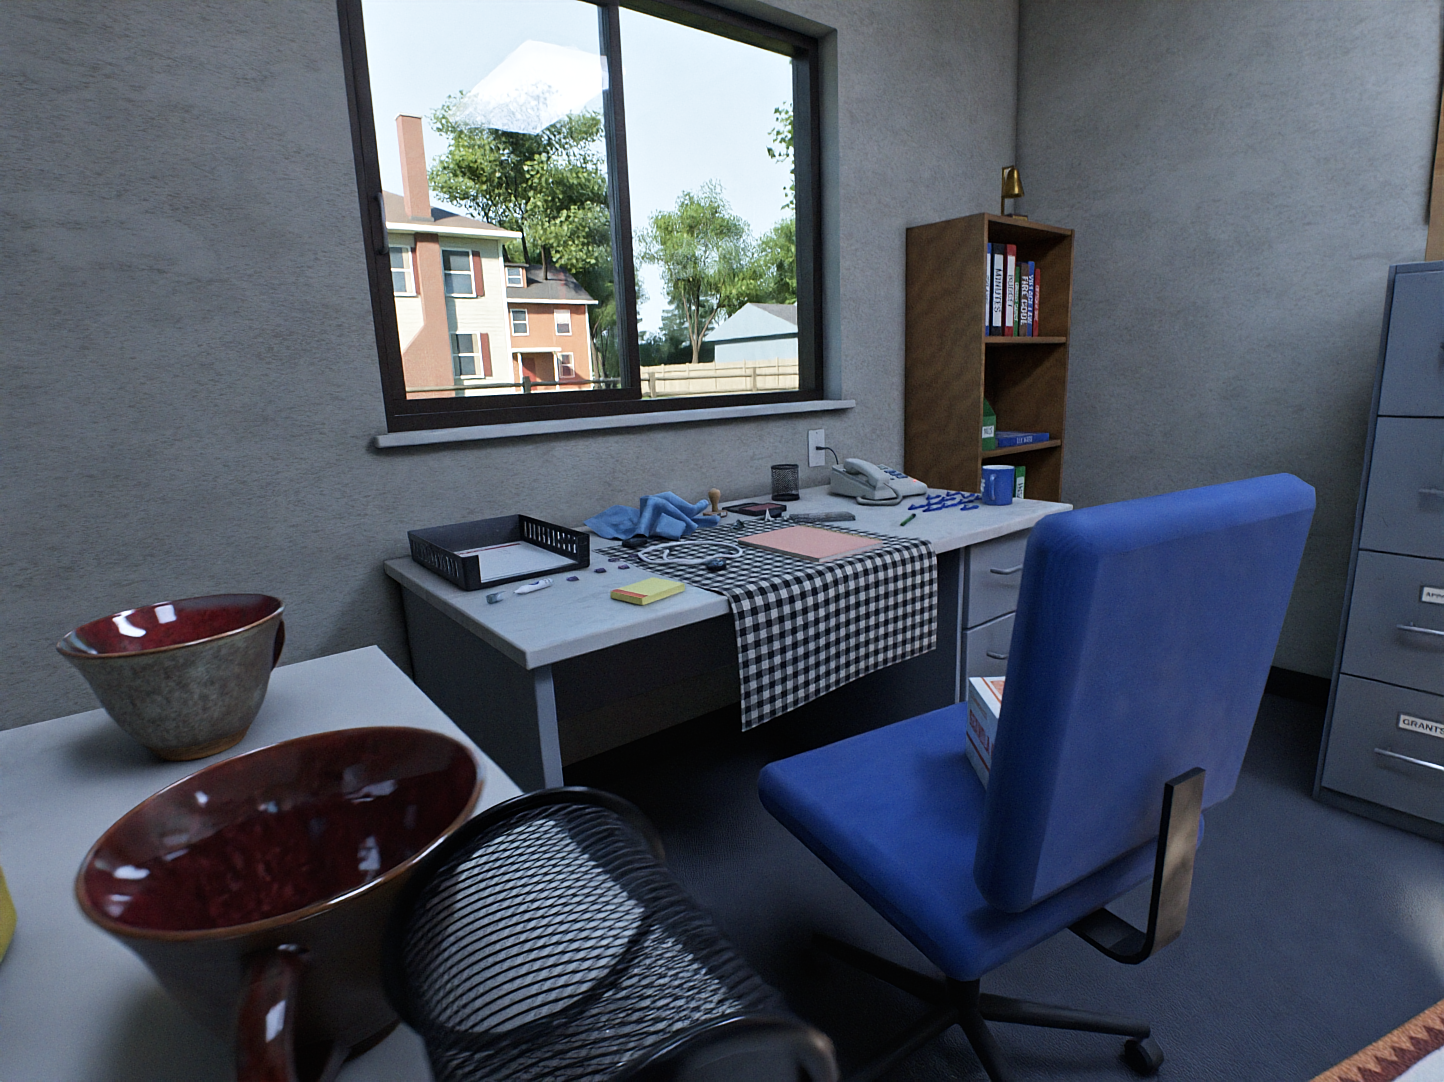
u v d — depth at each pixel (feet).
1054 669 2.204
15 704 4.147
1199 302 7.944
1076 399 9.199
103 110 3.997
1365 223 6.724
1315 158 6.928
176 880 0.735
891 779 3.659
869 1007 4.285
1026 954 4.620
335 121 4.713
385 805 0.877
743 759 7.180
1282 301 7.351
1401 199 6.490
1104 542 2.110
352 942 0.628
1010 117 9.083
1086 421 9.148
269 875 0.828
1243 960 4.458
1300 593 7.655
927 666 6.028
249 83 4.396
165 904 0.709
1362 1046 3.817
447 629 4.508
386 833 0.876
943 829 3.239
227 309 4.515
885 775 3.698
